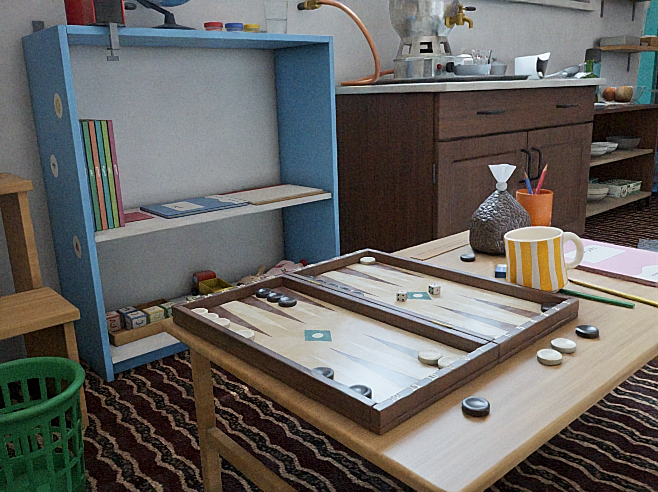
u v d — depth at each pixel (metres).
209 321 0.755
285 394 0.618
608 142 2.642
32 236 1.165
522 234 0.915
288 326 0.775
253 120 1.715
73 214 1.244
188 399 1.206
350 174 1.827
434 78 1.605
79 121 1.237
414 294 0.878
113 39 1.150
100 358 1.294
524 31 2.565
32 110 1.334
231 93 1.652
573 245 1.107
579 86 1.984
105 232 1.256
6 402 0.946
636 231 2.413
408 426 0.552
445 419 0.561
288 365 0.628
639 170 2.806
